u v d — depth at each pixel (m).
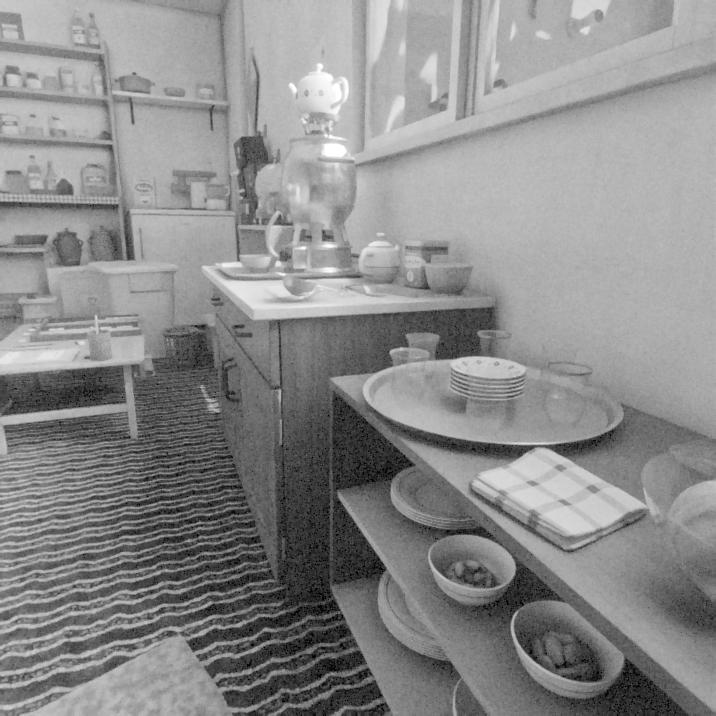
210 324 2.657
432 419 0.684
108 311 2.794
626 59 0.823
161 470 1.590
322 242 1.408
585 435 0.639
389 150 1.406
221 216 3.519
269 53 2.686
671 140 0.685
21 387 2.360
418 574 0.699
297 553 1.012
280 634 0.961
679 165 0.678
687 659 0.313
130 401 1.786
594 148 0.803
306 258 1.415
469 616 0.625
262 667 0.889
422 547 0.758
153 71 3.667
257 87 3.022
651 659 0.314
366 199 1.656
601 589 0.372
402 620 0.830
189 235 3.468
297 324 0.896
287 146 2.506
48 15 3.369
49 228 3.659
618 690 0.528
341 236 1.440
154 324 2.840
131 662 0.888
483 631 0.602
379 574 1.002
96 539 1.240
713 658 0.314
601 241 0.806
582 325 0.856
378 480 0.951
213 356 2.957
